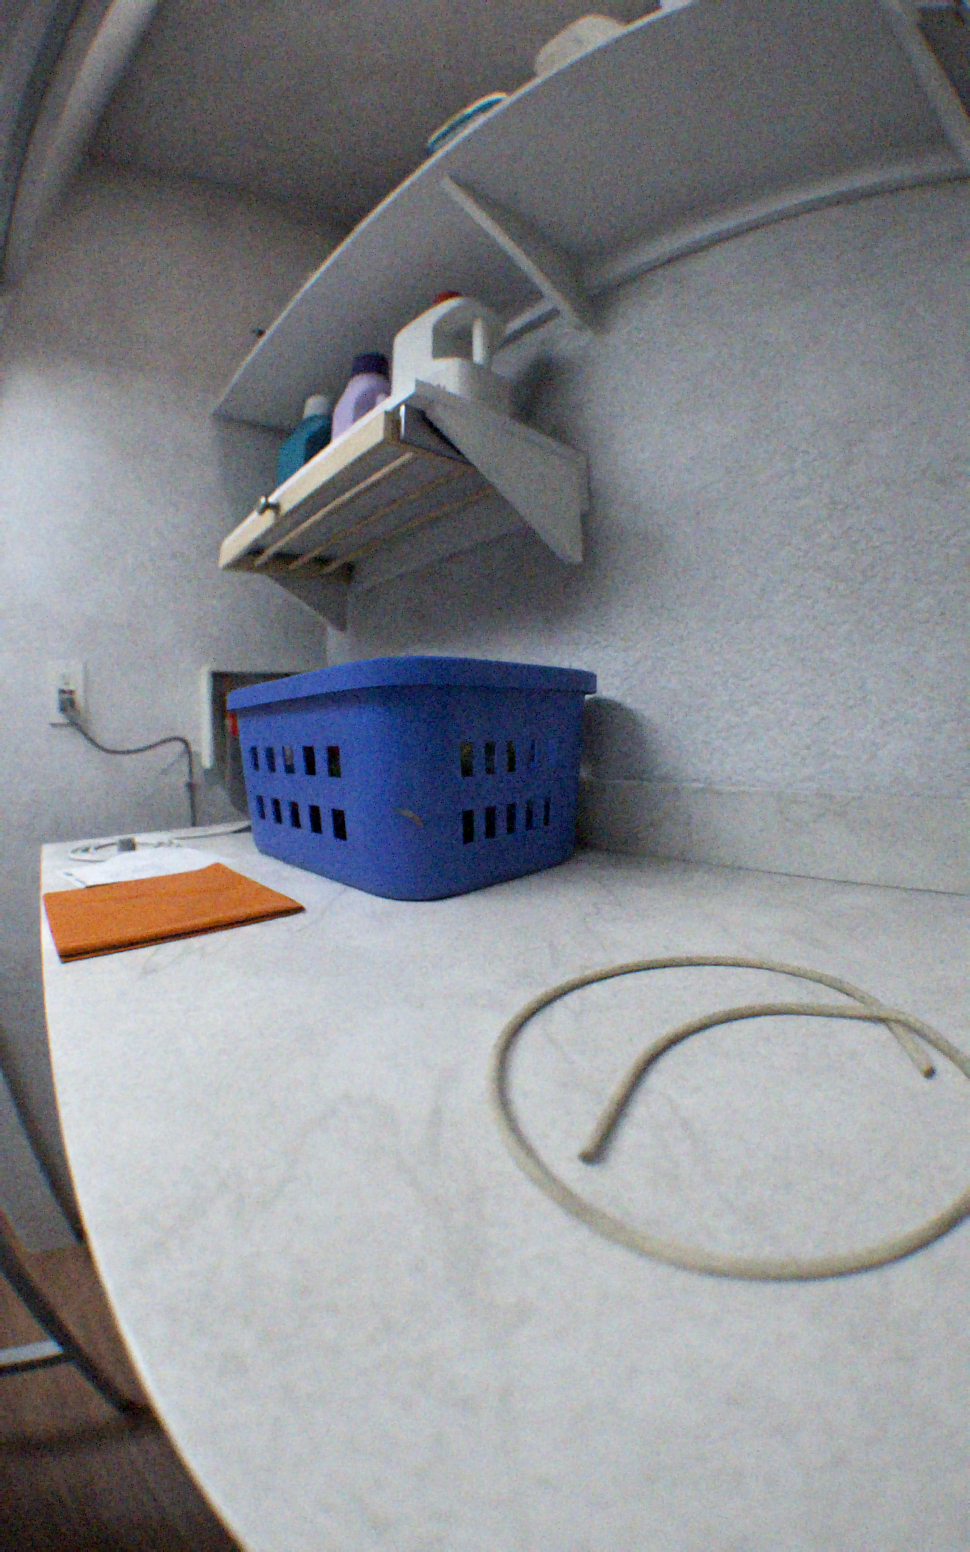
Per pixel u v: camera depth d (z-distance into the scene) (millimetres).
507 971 362
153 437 919
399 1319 109
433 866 516
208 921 424
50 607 828
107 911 446
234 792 1076
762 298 487
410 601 1010
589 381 685
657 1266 126
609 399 667
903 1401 54
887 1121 169
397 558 997
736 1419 67
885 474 441
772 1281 111
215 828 942
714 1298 109
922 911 396
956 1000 247
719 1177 161
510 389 792
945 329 349
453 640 931
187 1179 156
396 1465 62
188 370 940
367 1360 94
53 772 856
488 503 819
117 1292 97
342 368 907
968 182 246
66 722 866
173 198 783
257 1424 67
